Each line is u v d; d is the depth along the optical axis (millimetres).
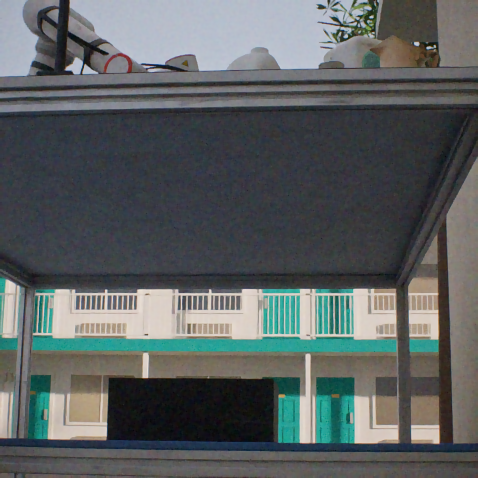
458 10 3235
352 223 2297
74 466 1327
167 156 1793
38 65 2458
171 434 2154
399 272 2834
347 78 1411
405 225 2310
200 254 2680
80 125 1625
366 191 2015
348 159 1797
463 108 1422
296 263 2791
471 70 1398
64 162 1836
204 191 2032
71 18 2295
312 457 1303
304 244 2535
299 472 1300
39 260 2794
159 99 1449
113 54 2191
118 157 1802
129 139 1697
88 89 1453
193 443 1320
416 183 1949
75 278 3034
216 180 1948
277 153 1767
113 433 2165
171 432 2155
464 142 1570
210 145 1725
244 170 1877
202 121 1600
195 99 1444
